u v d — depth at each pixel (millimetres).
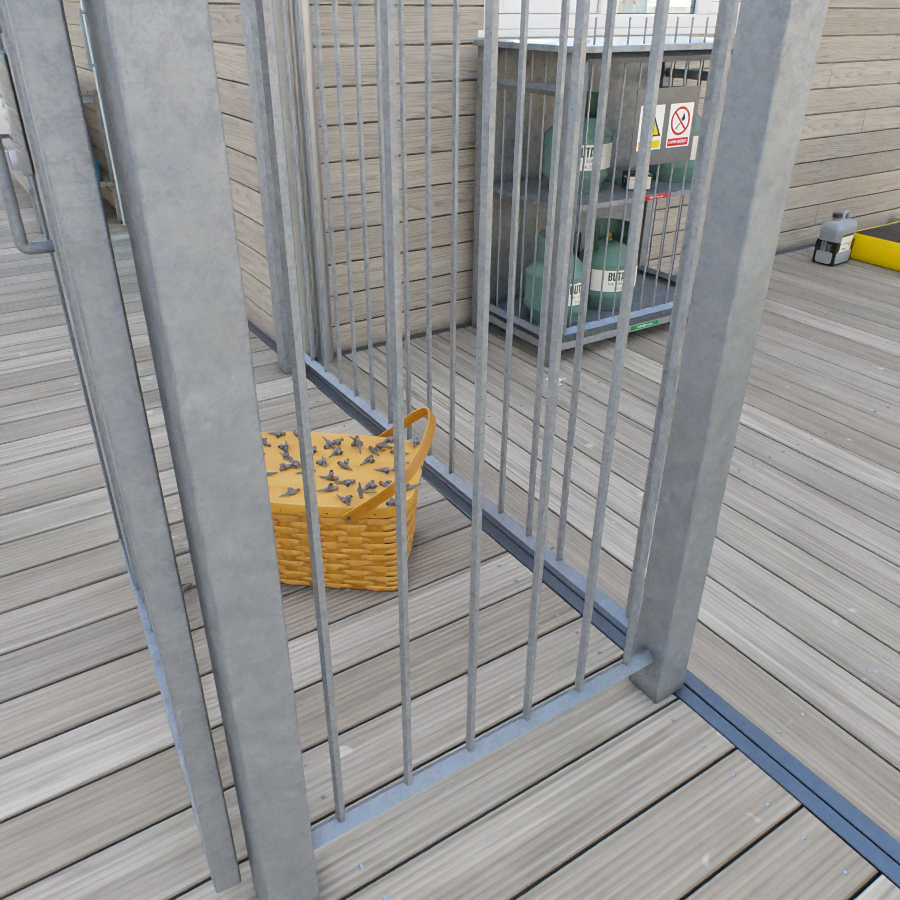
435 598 1864
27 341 3244
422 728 1529
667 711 1570
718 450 1318
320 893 1245
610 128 3394
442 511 2182
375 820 1357
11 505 2192
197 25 630
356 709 1569
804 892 1252
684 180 3025
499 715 1558
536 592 1261
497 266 3192
